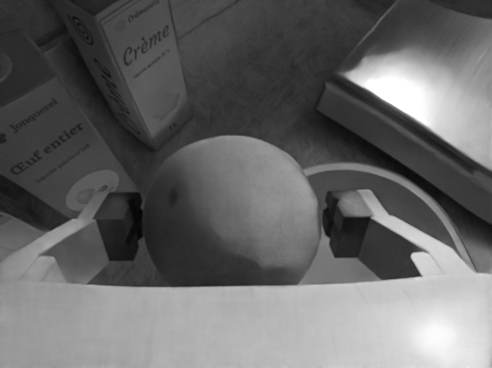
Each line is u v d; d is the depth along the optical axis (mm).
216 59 433
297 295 53
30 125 171
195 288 55
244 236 77
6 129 162
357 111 334
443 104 309
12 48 171
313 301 51
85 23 207
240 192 79
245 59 435
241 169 83
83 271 83
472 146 286
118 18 206
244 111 391
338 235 94
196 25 461
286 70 427
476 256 311
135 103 278
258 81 416
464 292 52
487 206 298
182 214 80
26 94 156
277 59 437
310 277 296
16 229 243
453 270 66
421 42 356
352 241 92
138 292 53
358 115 337
